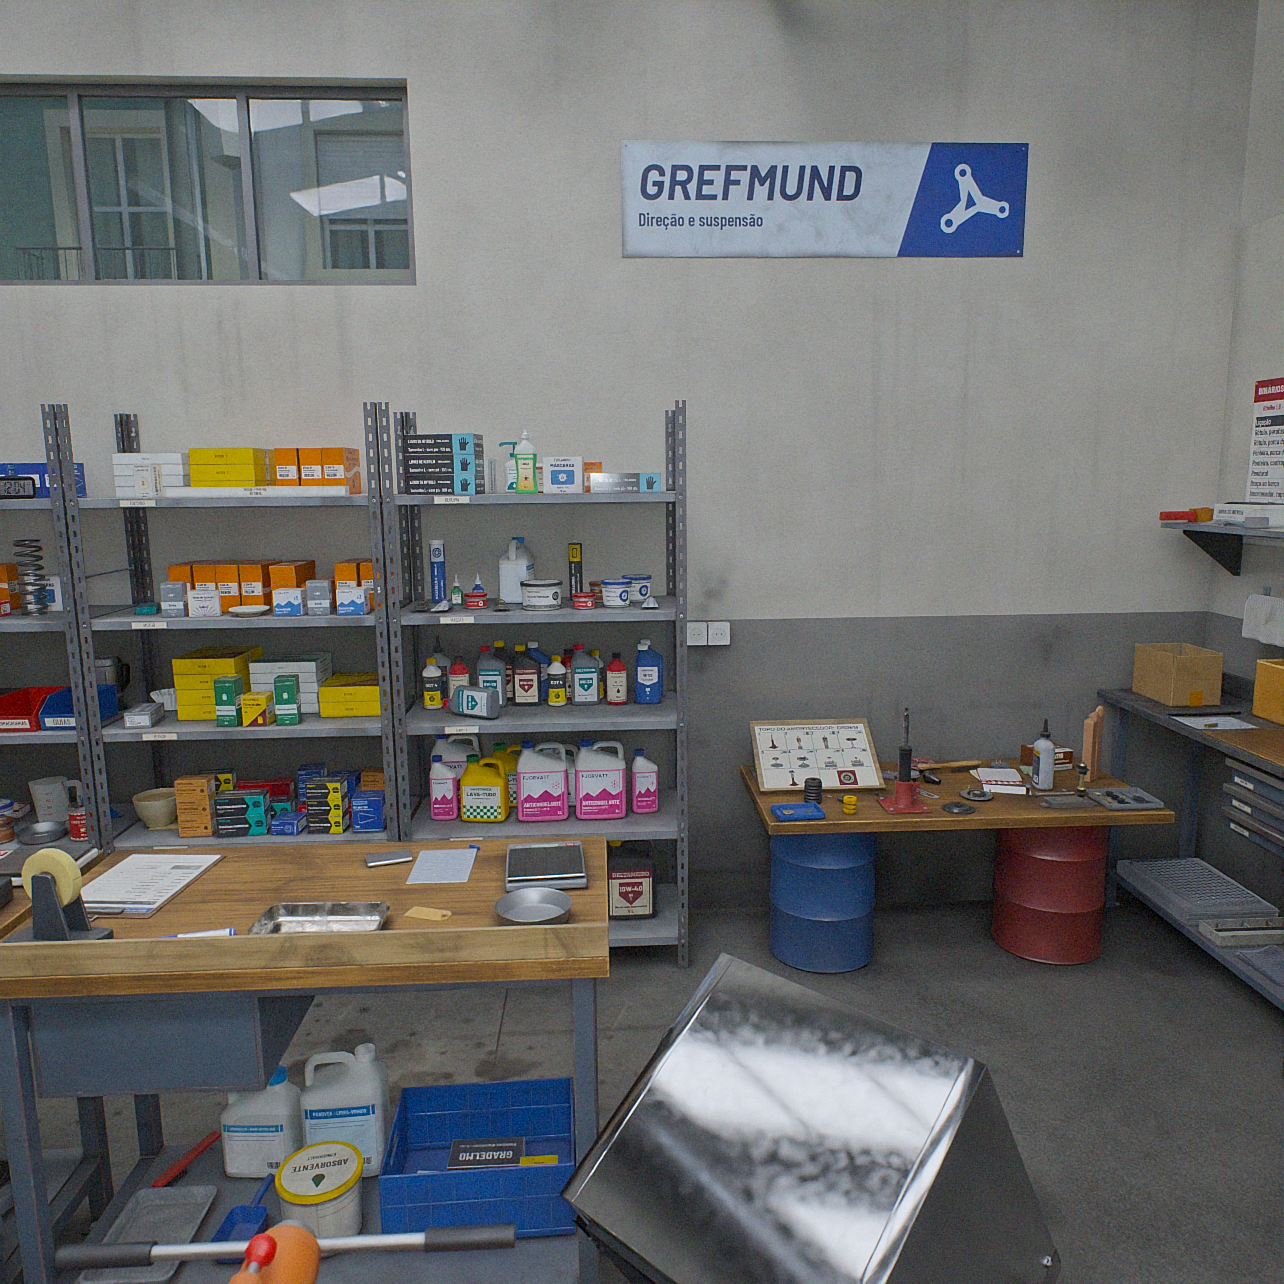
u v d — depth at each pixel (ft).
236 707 10.904
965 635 12.623
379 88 11.438
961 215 11.753
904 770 10.838
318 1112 7.137
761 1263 4.476
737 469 12.121
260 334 11.566
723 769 12.746
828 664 12.590
